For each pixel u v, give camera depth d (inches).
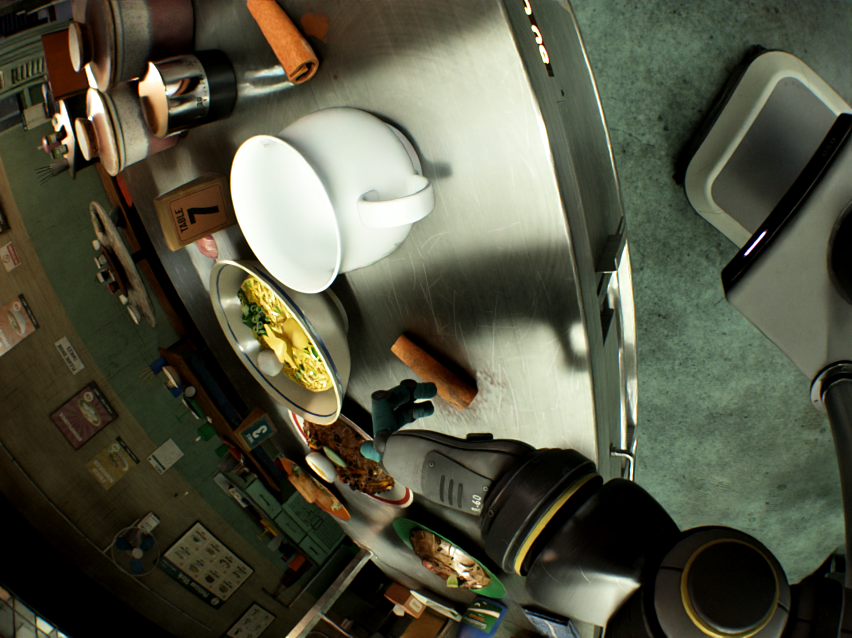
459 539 20.57
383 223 6.20
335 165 6.46
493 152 7.47
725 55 22.36
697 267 35.13
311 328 10.39
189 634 99.39
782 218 11.60
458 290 10.13
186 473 111.88
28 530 64.43
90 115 10.67
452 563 19.94
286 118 10.13
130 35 8.05
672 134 29.87
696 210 26.69
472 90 6.92
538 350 9.66
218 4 8.83
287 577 138.35
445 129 7.76
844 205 8.70
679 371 42.62
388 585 159.28
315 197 9.99
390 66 7.52
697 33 22.82
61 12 95.78
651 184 33.92
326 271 8.34
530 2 8.23
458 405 11.46
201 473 116.43
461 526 19.14
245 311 13.12
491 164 7.65
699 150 23.97
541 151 6.89
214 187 13.32
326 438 18.37
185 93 9.07
